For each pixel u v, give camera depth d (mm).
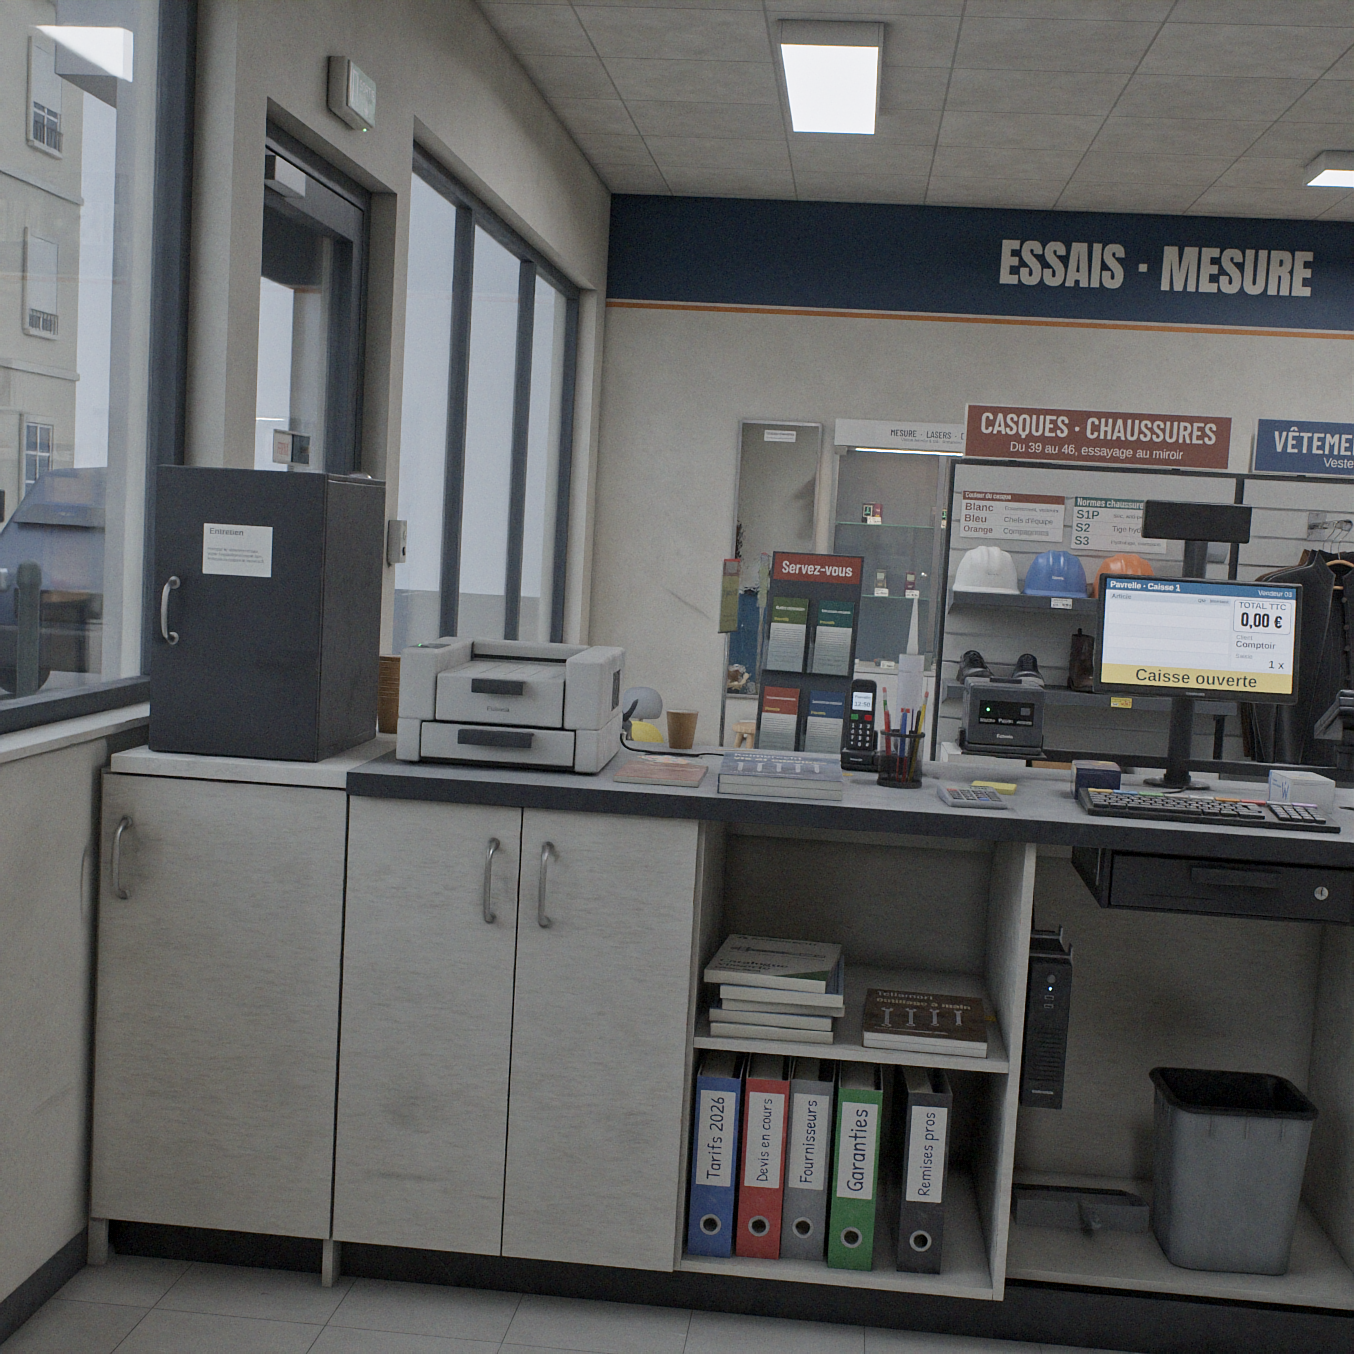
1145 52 5691
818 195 8385
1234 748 6302
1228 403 8426
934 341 8534
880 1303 3092
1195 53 5671
